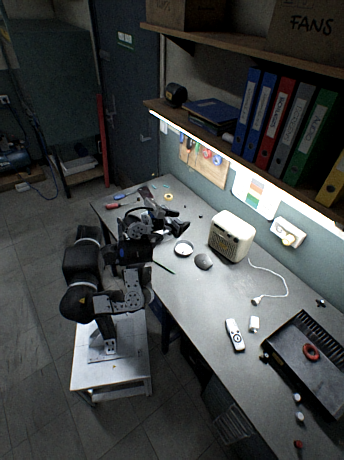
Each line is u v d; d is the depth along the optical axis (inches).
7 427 57.08
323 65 24.58
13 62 103.91
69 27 87.63
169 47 55.71
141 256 28.24
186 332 41.91
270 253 55.28
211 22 39.88
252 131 34.82
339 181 27.90
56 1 97.56
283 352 40.17
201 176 64.95
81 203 116.03
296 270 51.01
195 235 58.42
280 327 41.01
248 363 38.84
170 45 55.20
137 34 65.59
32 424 57.68
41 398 61.34
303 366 38.78
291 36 26.39
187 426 58.84
